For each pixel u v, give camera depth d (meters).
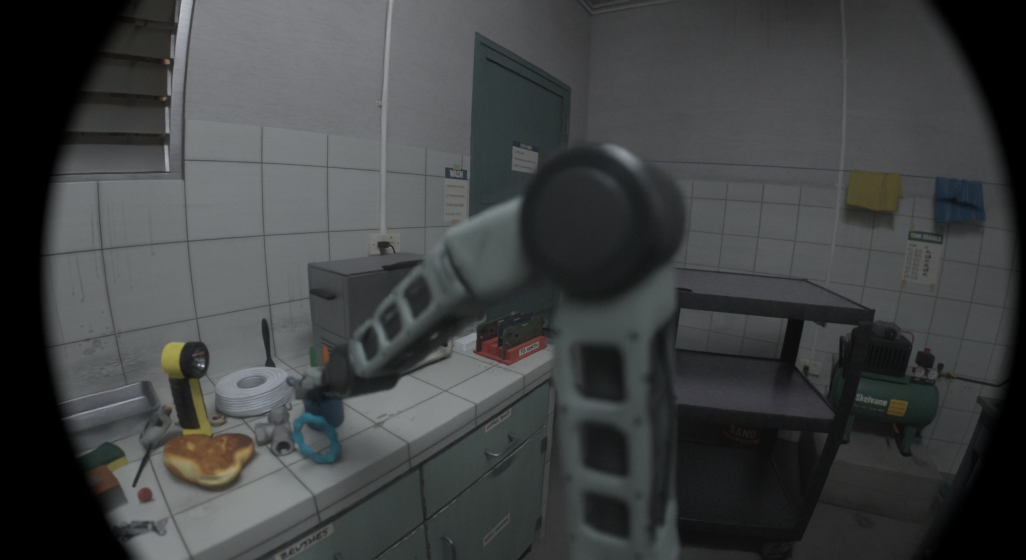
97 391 0.625
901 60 1.454
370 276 0.843
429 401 0.857
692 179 2.175
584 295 0.267
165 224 0.739
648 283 0.254
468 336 1.245
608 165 0.242
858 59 1.577
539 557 1.297
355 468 0.606
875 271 1.694
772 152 1.911
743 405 1.197
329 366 0.514
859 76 1.593
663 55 2.146
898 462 1.350
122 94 1.326
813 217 1.841
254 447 0.617
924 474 1.232
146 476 0.475
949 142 1.393
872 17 1.486
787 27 1.743
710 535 1.382
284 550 0.492
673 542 0.319
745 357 1.625
